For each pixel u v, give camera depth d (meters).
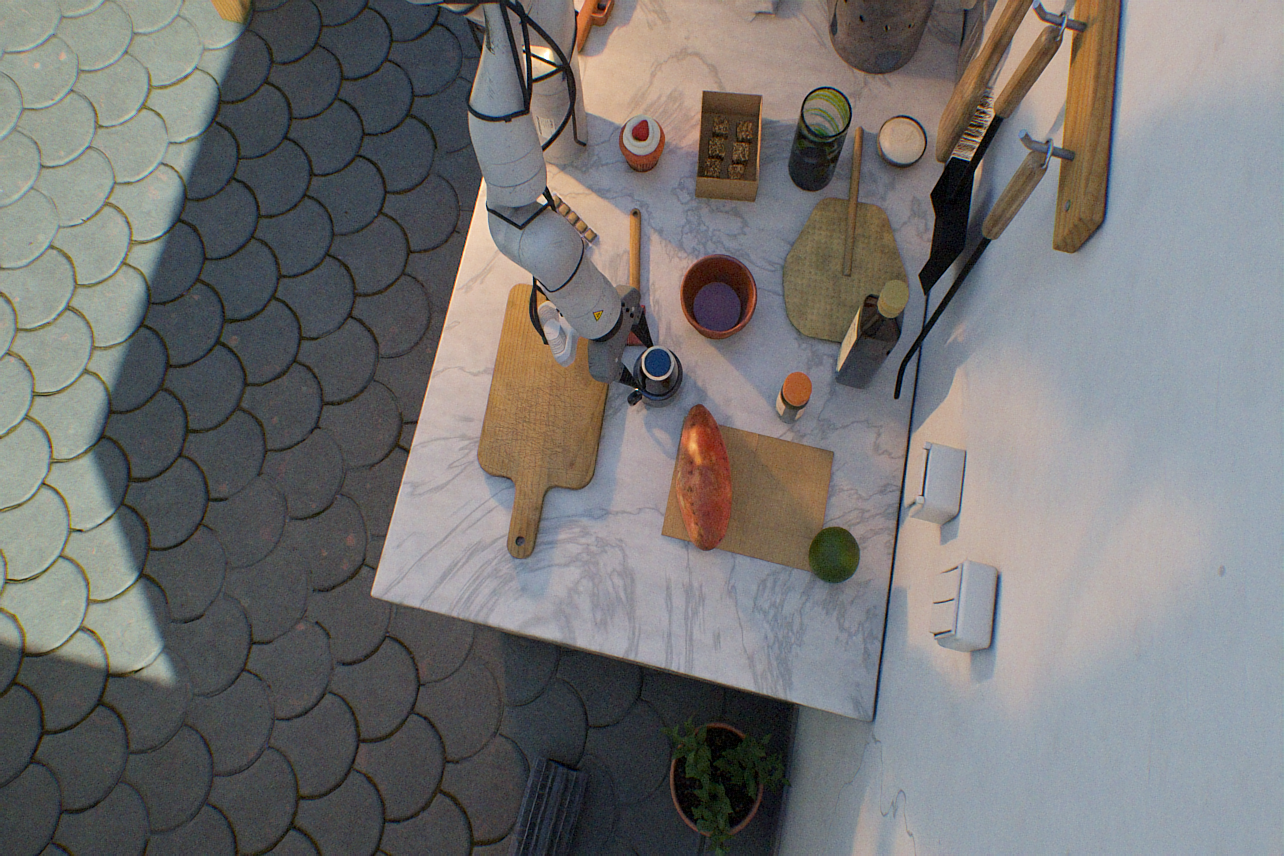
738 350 1.423
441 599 1.324
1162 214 0.683
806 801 1.733
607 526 1.352
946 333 1.292
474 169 2.451
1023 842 0.726
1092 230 0.802
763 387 1.409
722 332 1.370
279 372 2.305
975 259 1.023
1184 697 0.537
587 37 1.555
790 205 1.485
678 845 2.051
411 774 2.080
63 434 2.259
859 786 1.322
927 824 0.978
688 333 1.429
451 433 1.384
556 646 2.152
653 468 1.375
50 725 2.095
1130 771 0.583
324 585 2.179
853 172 1.487
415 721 2.108
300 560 2.193
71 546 2.193
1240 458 0.525
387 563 1.335
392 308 2.351
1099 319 0.765
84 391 2.287
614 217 1.475
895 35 1.459
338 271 2.374
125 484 2.232
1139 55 0.782
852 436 1.392
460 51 2.540
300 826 2.051
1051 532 0.784
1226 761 0.487
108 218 2.401
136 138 2.459
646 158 1.447
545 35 0.876
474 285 1.443
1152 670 0.579
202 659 2.135
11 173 2.428
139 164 2.440
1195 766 0.514
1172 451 0.604
